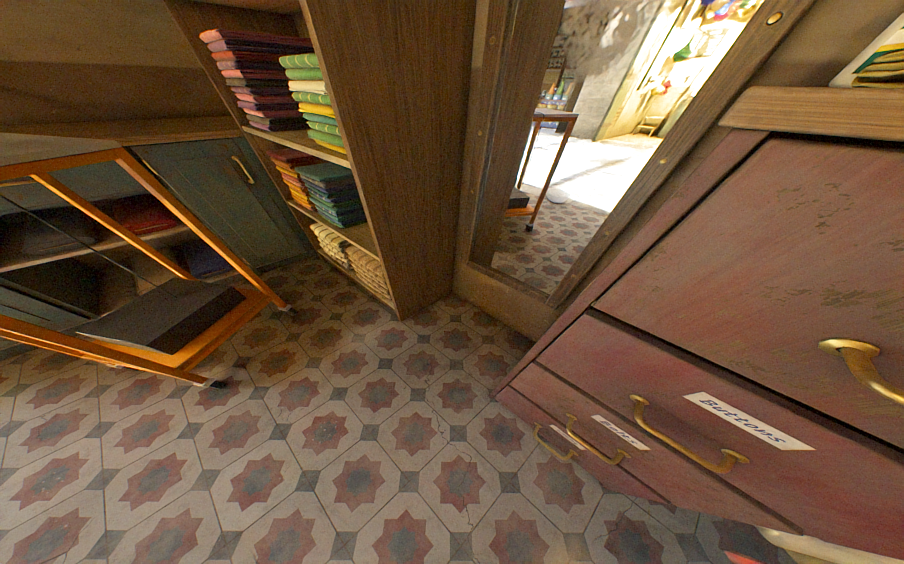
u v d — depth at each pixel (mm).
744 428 254
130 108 1031
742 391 231
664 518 640
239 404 842
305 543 593
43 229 903
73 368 932
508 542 601
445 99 546
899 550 228
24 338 672
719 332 212
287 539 598
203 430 778
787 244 153
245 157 995
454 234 940
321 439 765
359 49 393
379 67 427
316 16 340
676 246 193
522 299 938
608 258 605
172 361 755
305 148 631
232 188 1025
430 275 1031
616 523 631
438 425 803
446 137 616
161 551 579
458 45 488
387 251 757
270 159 999
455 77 528
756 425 243
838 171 125
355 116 453
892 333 147
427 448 752
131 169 551
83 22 856
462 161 708
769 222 152
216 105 1180
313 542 595
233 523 617
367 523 622
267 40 671
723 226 167
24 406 823
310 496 660
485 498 664
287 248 1359
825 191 132
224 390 878
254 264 1303
